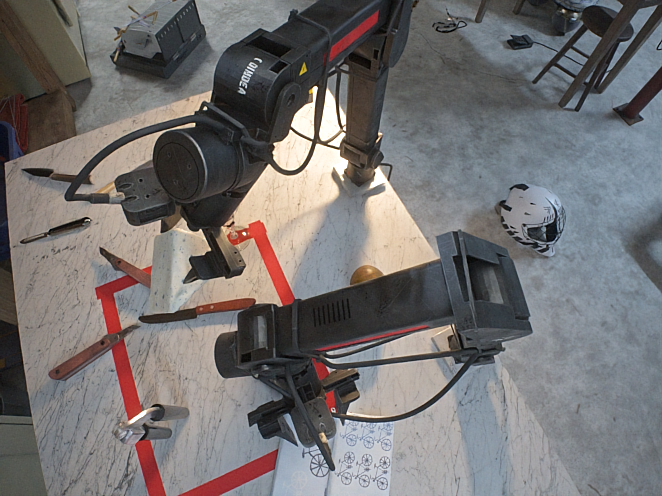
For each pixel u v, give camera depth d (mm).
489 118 2037
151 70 2029
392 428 627
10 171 840
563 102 2079
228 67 317
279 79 312
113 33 2248
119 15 2332
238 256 424
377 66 509
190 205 380
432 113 2031
